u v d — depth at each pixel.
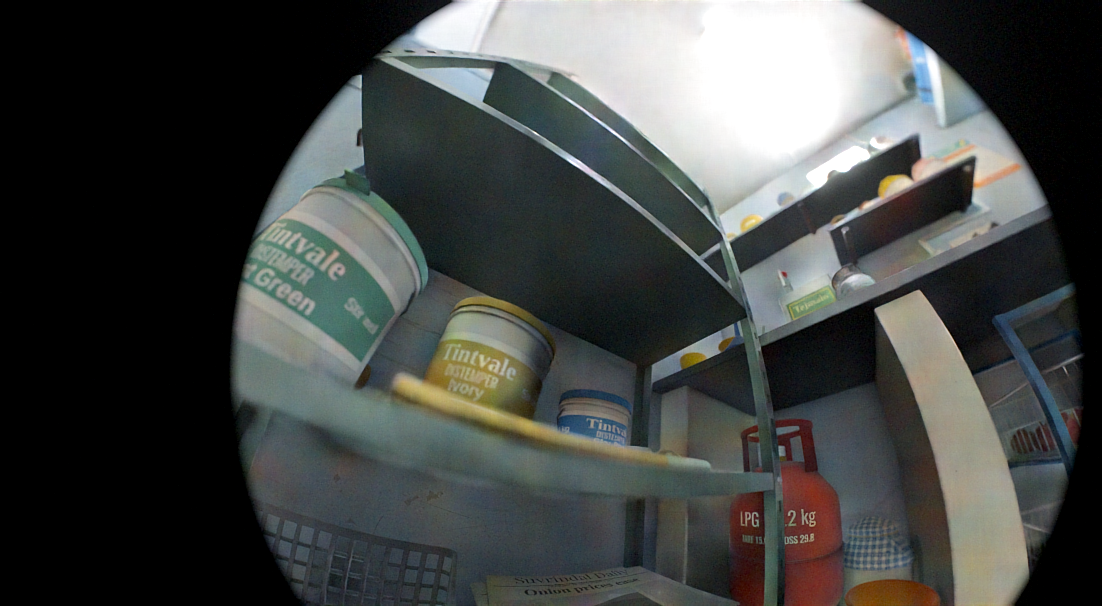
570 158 0.242
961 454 0.179
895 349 0.312
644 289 0.471
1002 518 0.100
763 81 0.803
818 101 0.824
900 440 0.437
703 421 0.718
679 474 0.192
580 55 0.695
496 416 0.134
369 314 0.136
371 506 0.197
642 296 0.490
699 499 0.587
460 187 0.238
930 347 0.258
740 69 0.760
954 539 0.143
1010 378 0.277
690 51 0.693
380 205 0.114
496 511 0.355
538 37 0.540
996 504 0.114
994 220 0.308
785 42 0.540
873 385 0.660
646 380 0.751
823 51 0.517
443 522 0.277
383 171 0.167
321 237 0.073
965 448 0.177
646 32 0.591
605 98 0.982
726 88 0.891
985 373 0.347
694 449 0.643
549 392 0.536
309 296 0.073
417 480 0.272
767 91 0.858
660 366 0.864
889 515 0.468
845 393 0.739
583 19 0.488
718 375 0.661
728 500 0.676
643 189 0.566
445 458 0.084
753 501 0.481
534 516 0.404
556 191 0.277
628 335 0.618
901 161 0.548
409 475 0.265
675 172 0.774
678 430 0.674
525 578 0.278
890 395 0.456
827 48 0.492
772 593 0.260
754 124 1.092
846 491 0.610
